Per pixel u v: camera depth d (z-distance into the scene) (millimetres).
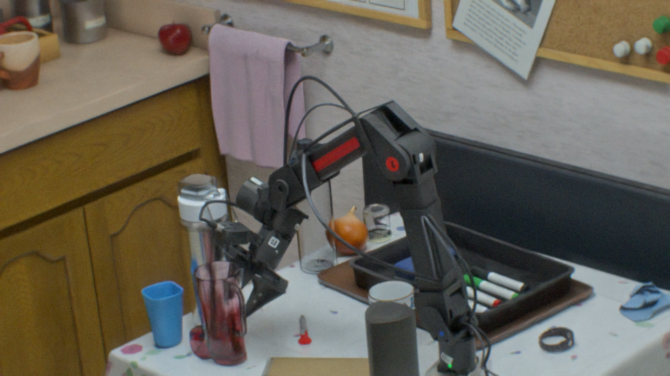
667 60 3241
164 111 4105
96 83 4028
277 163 4046
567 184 3454
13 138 3787
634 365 3023
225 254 3135
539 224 3537
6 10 4453
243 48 3986
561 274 3201
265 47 3940
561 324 3135
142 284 4180
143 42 4288
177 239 4229
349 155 2925
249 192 3092
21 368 3973
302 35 3969
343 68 3911
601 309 3176
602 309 3175
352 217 3465
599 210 3417
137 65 4125
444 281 2904
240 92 4043
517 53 3510
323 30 3916
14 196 3850
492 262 3369
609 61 3360
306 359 3078
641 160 3408
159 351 3168
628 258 3401
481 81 3635
